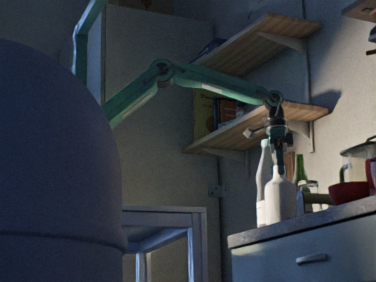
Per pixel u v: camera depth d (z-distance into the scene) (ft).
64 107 3.474
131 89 7.358
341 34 8.559
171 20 10.977
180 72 7.409
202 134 10.053
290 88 9.392
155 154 10.341
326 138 8.637
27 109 3.328
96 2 6.177
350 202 5.758
